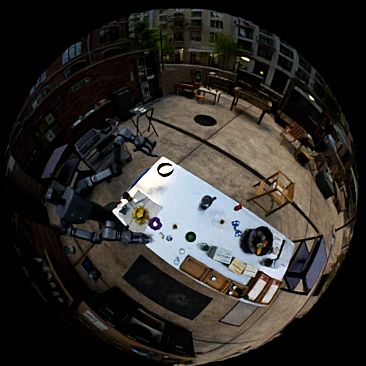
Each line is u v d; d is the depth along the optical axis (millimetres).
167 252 748
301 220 1583
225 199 931
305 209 1687
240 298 502
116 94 2096
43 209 1484
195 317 965
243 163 2223
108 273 1273
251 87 3337
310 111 1928
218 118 3005
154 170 1061
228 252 629
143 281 1272
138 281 1266
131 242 658
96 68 1188
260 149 2459
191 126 2758
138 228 823
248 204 1819
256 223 826
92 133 1417
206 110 3223
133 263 1399
